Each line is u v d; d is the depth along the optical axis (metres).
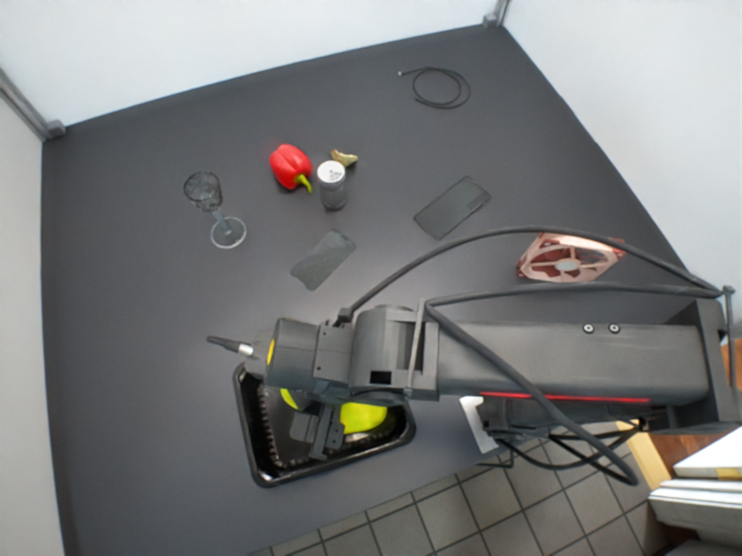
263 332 0.430
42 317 0.713
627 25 0.731
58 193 0.825
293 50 0.966
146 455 0.624
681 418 0.284
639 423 0.338
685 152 0.710
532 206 0.835
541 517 1.264
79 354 0.686
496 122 0.929
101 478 0.606
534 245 0.696
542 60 0.992
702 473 1.193
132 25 0.772
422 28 1.038
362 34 0.994
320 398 0.447
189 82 0.938
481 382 0.283
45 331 0.701
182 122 0.910
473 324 0.301
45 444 0.611
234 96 0.946
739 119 0.595
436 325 0.301
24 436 0.571
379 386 0.290
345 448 0.636
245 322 0.720
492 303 0.746
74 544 0.564
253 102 0.938
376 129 0.910
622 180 0.872
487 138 0.908
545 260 0.719
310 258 0.774
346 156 0.813
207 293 0.740
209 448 0.632
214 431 0.643
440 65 1.005
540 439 1.366
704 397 0.253
